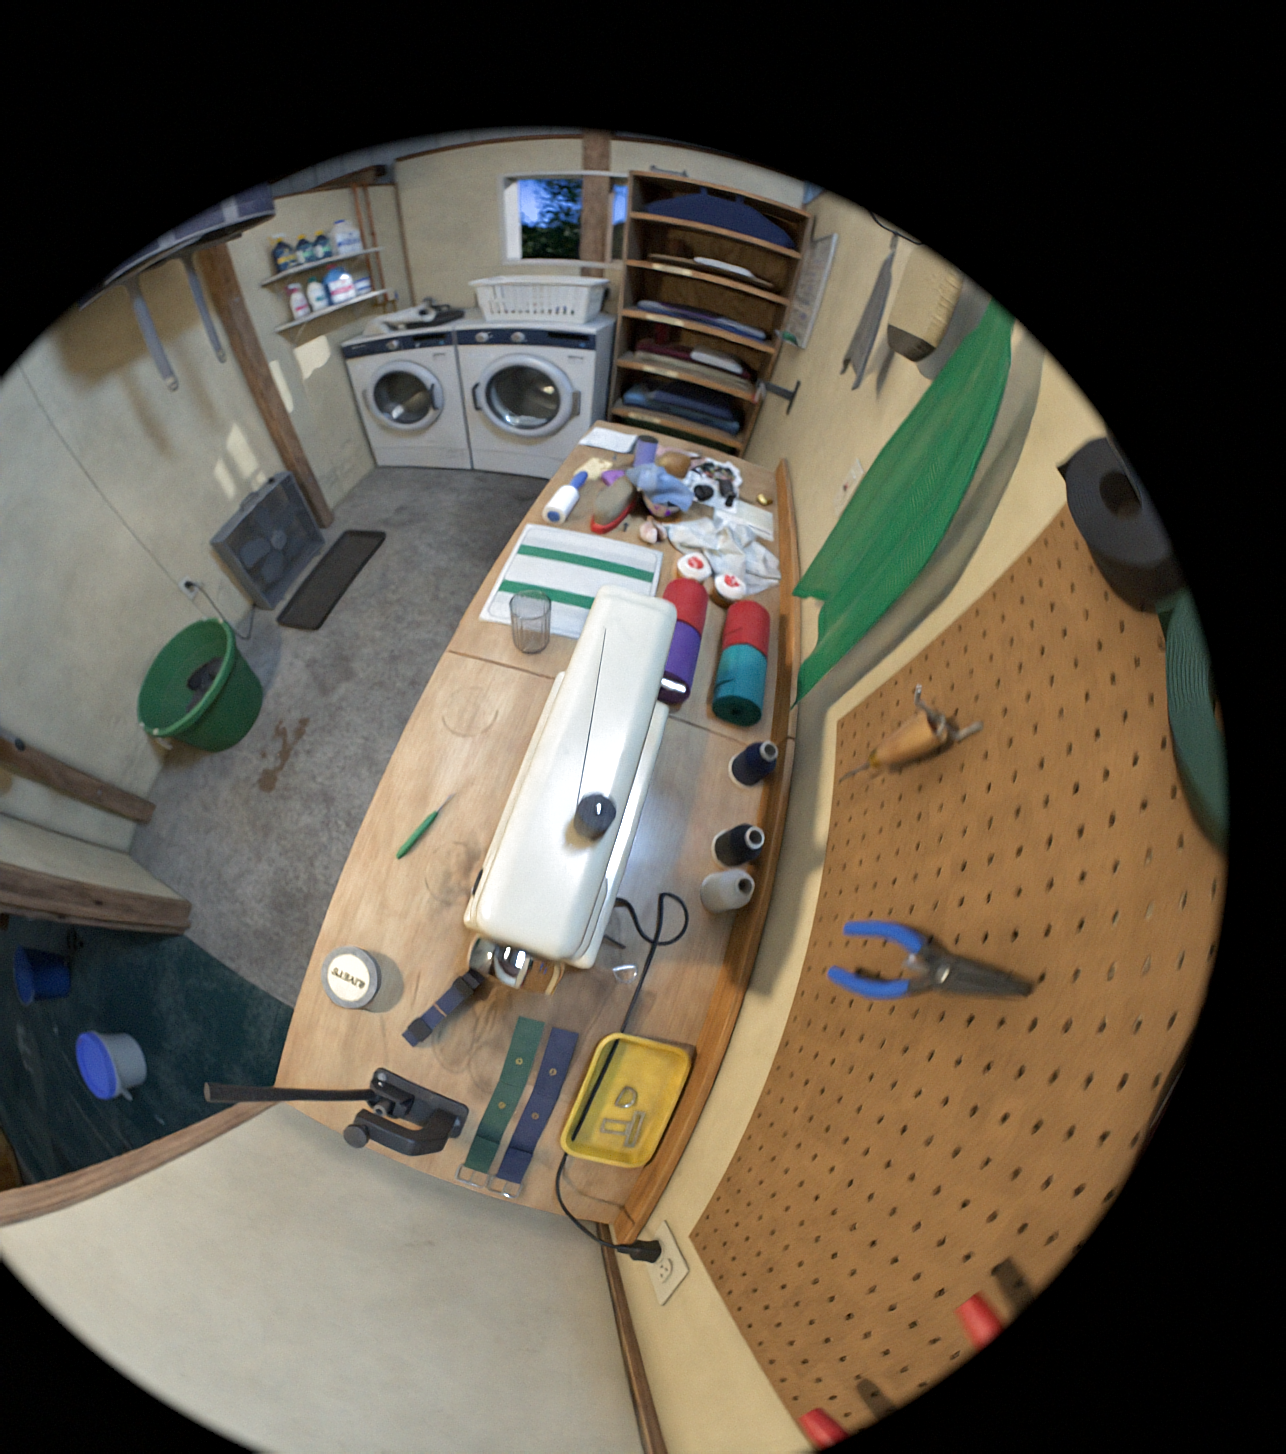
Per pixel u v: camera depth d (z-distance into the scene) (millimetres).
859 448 401
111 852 1281
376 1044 543
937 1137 119
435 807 632
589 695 358
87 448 442
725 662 631
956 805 208
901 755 254
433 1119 470
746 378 1214
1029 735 139
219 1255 184
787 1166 231
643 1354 193
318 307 748
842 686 464
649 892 596
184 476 960
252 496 1308
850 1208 145
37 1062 1070
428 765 649
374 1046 542
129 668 1178
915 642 307
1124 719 60
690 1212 340
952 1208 74
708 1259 231
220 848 1436
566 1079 530
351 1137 372
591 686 361
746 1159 286
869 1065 211
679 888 597
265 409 1061
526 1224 467
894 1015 210
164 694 1368
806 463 668
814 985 325
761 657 614
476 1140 497
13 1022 1113
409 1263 312
